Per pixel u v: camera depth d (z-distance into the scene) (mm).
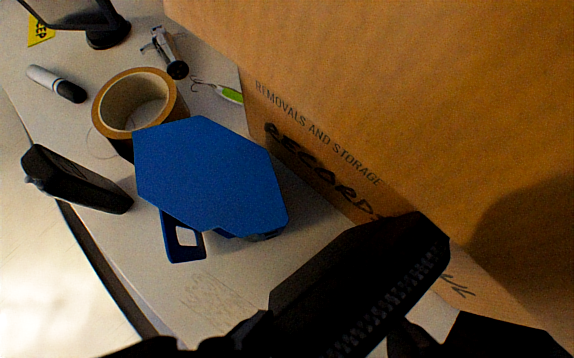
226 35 76
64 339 259
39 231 299
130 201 210
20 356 240
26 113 232
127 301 319
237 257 222
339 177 185
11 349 240
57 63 261
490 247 65
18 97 236
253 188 144
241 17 67
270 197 144
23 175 320
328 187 218
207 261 216
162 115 207
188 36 303
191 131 150
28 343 246
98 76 263
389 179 75
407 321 82
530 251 55
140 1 318
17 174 318
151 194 134
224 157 148
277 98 155
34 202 311
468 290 174
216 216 135
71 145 230
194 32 85
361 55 54
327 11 51
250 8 63
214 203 138
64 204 338
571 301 53
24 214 301
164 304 198
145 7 314
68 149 228
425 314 229
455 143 53
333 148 156
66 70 259
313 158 191
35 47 265
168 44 257
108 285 304
